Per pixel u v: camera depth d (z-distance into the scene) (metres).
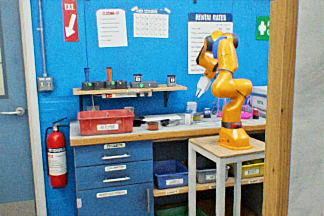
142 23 2.618
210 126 2.308
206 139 2.105
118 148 2.114
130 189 2.181
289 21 0.798
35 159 2.541
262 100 2.690
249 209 2.817
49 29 2.437
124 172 2.151
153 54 2.684
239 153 1.813
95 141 2.045
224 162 1.783
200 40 2.769
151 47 2.670
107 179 2.126
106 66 2.595
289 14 0.795
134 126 2.318
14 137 2.561
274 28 0.833
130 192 2.184
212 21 2.772
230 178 2.472
